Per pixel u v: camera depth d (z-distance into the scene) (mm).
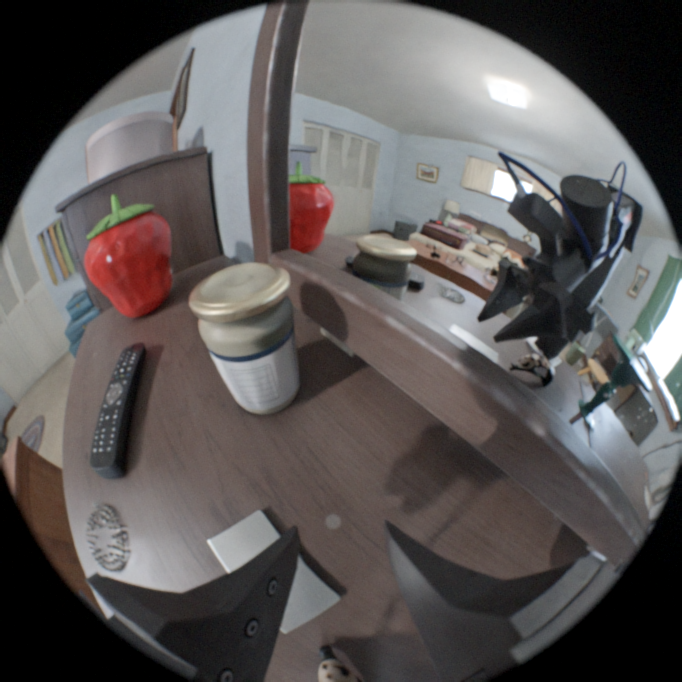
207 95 176
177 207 351
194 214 402
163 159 223
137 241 178
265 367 131
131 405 151
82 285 908
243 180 279
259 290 103
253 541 101
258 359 123
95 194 136
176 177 291
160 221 213
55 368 776
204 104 208
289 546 56
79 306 841
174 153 233
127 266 182
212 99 180
